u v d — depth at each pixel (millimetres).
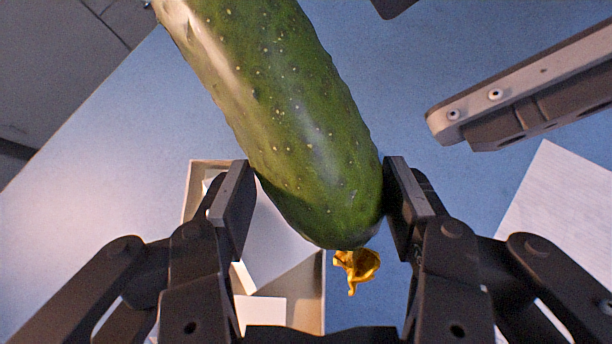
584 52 51
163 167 438
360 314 349
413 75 433
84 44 898
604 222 345
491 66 423
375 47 455
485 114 63
